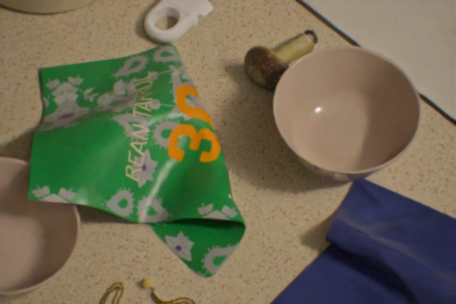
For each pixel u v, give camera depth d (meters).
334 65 0.758
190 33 0.816
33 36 0.816
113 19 0.823
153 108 0.750
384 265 0.702
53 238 0.717
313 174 0.758
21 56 0.807
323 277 0.718
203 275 0.719
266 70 0.769
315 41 0.798
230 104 0.786
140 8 0.828
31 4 0.810
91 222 0.741
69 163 0.711
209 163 0.748
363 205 0.744
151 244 0.732
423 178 0.756
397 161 0.763
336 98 0.773
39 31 0.818
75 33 0.817
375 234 0.728
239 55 0.807
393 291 0.712
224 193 0.728
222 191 0.729
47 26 0.820
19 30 0.818
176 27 0.803
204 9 0.814
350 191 0.750
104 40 0.814
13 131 0.776
